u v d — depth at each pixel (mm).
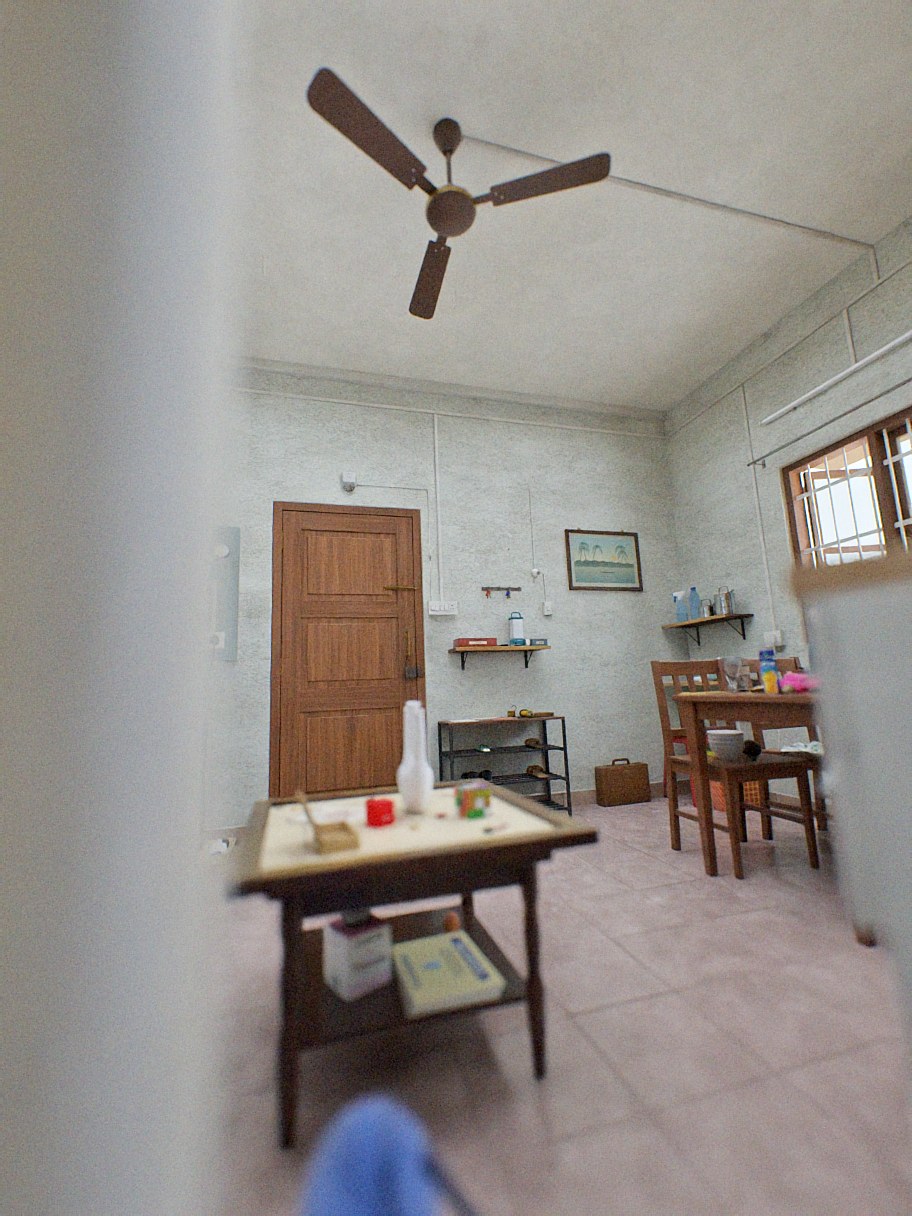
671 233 2544
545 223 2458
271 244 2511
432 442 3630
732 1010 1277
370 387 3567
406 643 3351
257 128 2003
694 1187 839
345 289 2805
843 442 2841
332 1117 1004
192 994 195
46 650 89
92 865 86
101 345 99
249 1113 1023
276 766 3019
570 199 2344
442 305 2949
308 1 1648
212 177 150
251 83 1858
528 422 3861
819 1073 1067
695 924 1730
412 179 1875
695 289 2912
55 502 94
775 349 3223
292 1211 827
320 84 1579
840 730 500
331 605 3259
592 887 2079
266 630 3124
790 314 3125
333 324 3065
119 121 107
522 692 3514
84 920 84
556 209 2389
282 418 3361
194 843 128
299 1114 1015
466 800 1299
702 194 2349
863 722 490
